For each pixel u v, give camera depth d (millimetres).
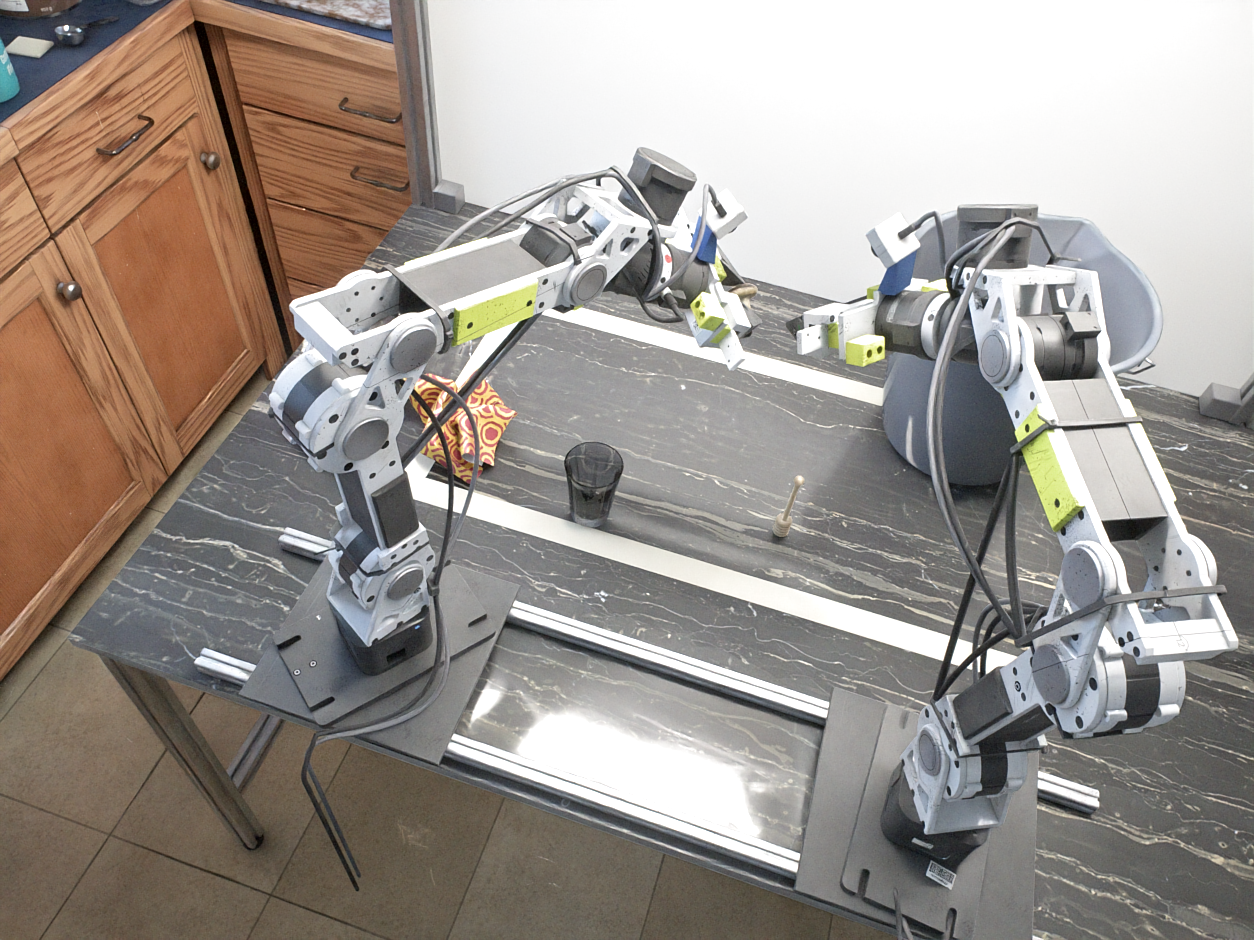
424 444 933
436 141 1515
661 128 1387
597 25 1302
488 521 1199
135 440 1843
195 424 2019
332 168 1821
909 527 1248
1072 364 706
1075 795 1017
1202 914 971
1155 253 1300
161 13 1580
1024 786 1012
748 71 1285
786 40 1239
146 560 1126
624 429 1314
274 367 2301
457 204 1568
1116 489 649
